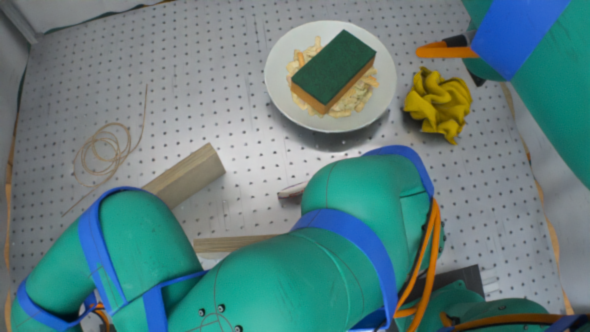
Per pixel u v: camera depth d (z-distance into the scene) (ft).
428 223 1.187
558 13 0.364
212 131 2.463
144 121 2.490
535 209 2.284
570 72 0.377
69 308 1.104
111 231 0.834
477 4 0.502
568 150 0.427
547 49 0.400
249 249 0.712
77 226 0.877
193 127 2.473
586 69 0.354
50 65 2.668
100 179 2.355
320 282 0.694
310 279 0.681
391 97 2.367
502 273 2.152
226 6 2.812
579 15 0.343
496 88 2.581
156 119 2.494
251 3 2.819
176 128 2.472
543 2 0.371
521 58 0.448
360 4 2.817
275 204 2.306
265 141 2.439
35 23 2.653
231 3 2.822
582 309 1.949
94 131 2.469
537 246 2.202
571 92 0.384
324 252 0.769
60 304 1.047
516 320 0.854
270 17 2.770
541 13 0.381
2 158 2.336
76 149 2.426
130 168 2.380
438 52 0.703
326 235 0.837
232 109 2.515
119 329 0.794
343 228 0.878
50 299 1.007
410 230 1.199
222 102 2.532
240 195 2.324
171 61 2.647
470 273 2.012
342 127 2.332
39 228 2.239
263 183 2.349
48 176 2.361
